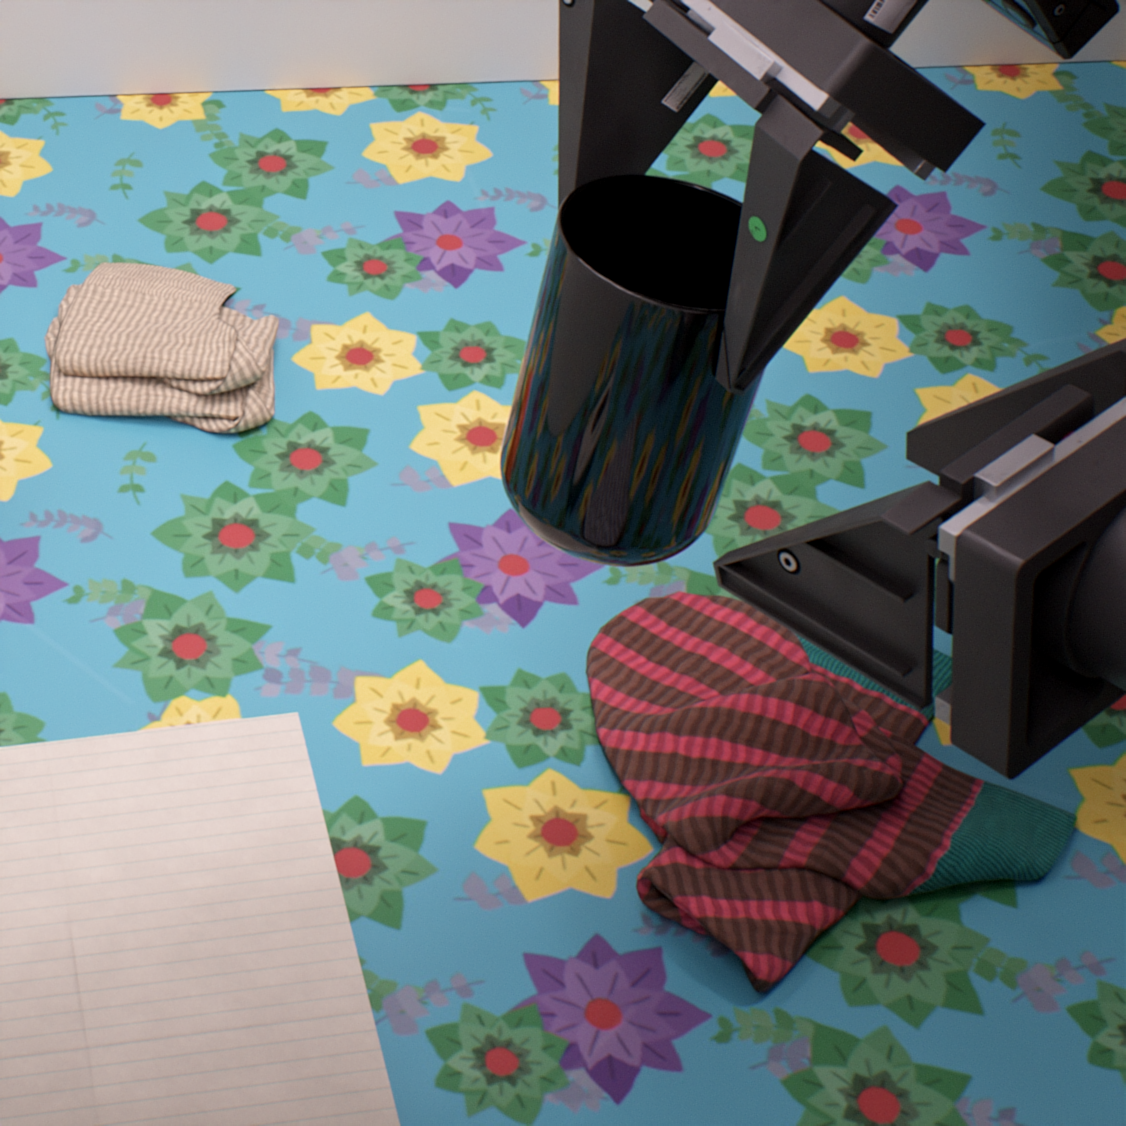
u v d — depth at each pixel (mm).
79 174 1400
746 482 1194
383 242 1345
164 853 1031
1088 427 674
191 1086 946
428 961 987
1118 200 1358
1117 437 668
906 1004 966
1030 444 664
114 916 1007
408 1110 936
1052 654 672
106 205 1377
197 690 1101
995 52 1456
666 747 1044
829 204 753
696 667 1092
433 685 1099
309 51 1445
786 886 987
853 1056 949
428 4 1429
